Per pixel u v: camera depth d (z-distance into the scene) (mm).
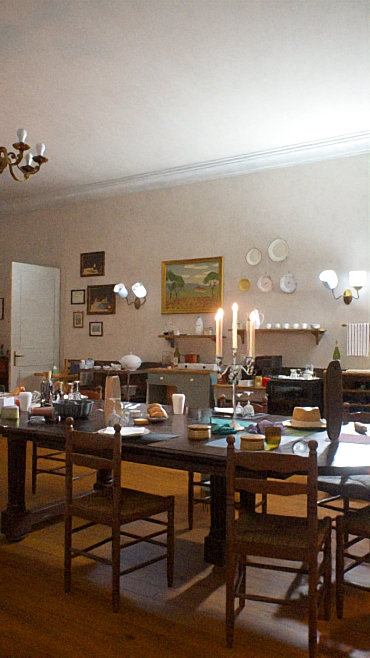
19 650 2277
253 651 2282
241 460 2293
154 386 6900
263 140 5982
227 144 6113
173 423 3360
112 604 2677
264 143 6074
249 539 2312
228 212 6721
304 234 6192
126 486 4812
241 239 6617
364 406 5471
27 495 4516
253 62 4299
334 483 3202
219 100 4988
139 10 3629
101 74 4513
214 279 6796
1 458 5890
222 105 5094
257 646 2320
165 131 5743
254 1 3523
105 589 2836
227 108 5160
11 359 7475
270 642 2351
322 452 2527
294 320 6233
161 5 3572
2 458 5891
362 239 5844
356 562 2675
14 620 2518
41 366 7928
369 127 5595
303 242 6196
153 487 4786
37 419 3298
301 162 6215
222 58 4241
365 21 3735
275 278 6369
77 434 2725
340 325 5950
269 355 6224
